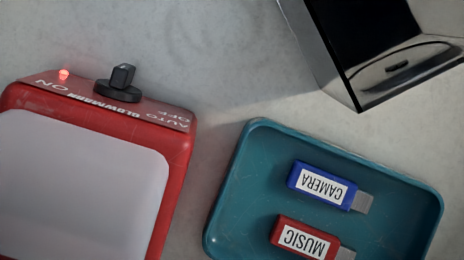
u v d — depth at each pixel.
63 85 0.242
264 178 0.285
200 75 0.288
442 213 0.271
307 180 0.276
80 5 0.287
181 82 0.288
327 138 0.289
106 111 0.222
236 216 0.285
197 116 0.288
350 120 0.289
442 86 0.289
